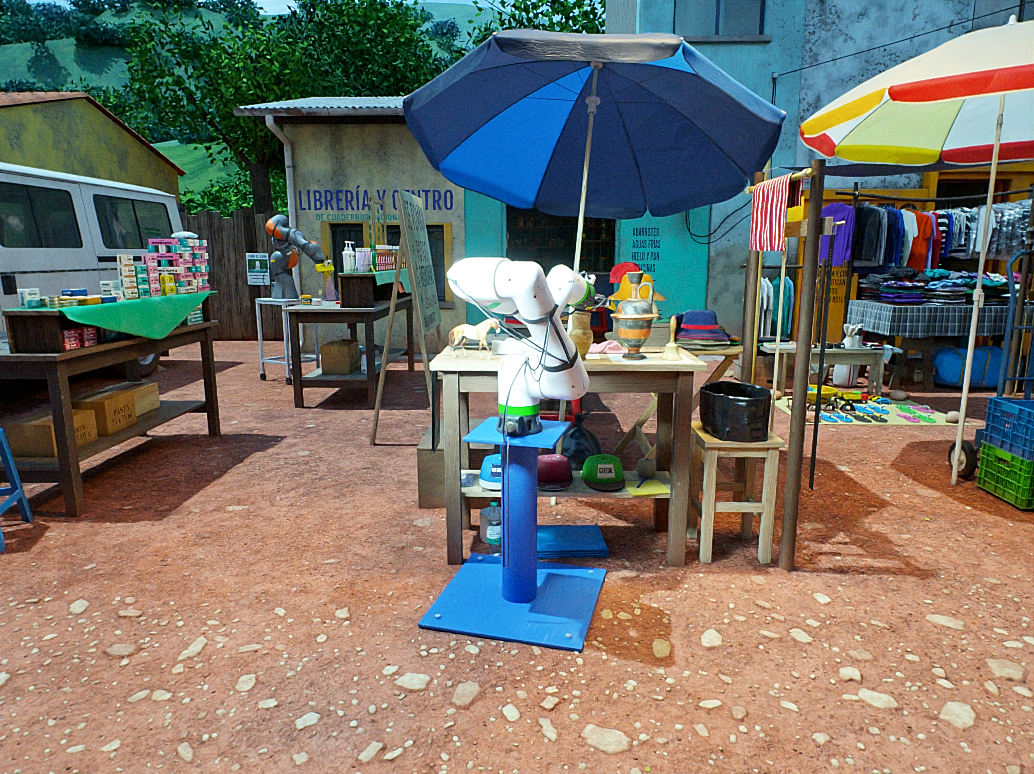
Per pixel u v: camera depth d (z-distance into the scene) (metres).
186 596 2.353
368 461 3.873
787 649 2.038
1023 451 3.109
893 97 2.765
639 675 1.911
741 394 2.744
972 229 6.518
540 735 1.670
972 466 3.485
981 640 2.084
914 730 1.692
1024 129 3.716
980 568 2.555
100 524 2.977
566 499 3.263
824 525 2.955
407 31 14.886
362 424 4.702
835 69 7.347
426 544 2.770
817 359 5.621
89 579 2.475
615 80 3.502
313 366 7.116
